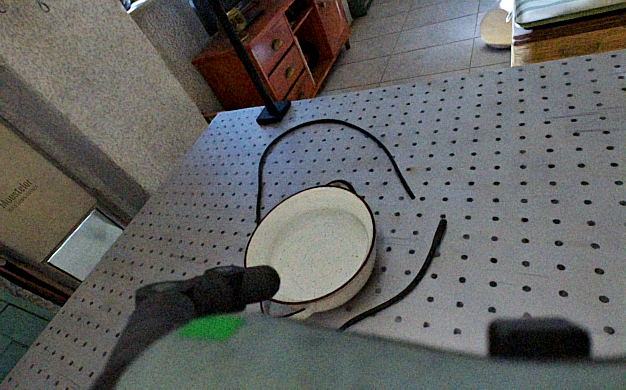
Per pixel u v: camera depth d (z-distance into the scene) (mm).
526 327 52
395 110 529
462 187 380
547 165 356
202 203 566
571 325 52
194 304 133
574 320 256
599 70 417
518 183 355
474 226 341
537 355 51
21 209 1094
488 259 313
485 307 286
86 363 424
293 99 1815
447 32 2095
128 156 1196
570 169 342
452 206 368
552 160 357
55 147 1197
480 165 390
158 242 540
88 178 1295
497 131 416
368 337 52
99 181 1330
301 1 2008
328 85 2242
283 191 502
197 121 1459
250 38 1523
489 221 339
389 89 577
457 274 315
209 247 482
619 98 377
